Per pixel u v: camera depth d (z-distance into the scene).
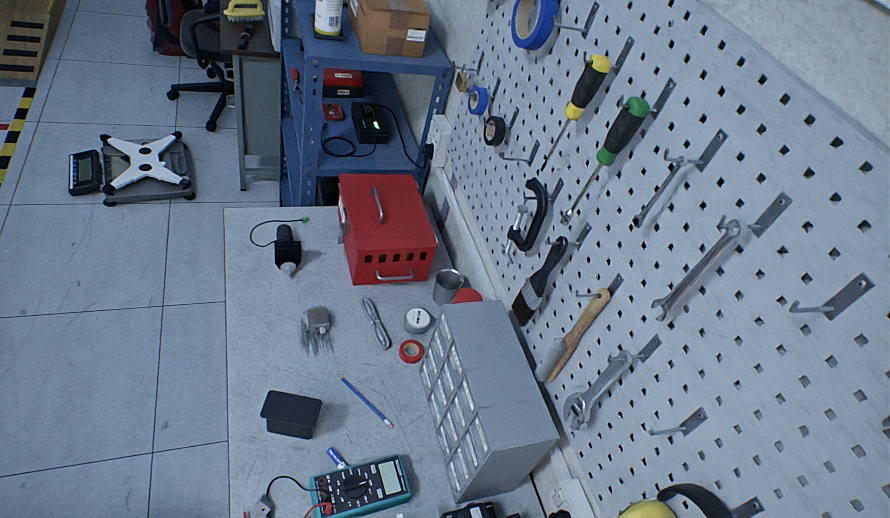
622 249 0.816
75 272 2.106
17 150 2.459
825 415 0.538
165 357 1.958
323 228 1.502
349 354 1.250
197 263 2.271
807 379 0.574
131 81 2.995
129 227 2.314
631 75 0.777
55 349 1.883
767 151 0.582
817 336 0.542
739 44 0.608
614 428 0.858
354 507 0.985
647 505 0.720
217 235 2.398
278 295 1.315
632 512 0.722
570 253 0.948
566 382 0.983
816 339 0.543
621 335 0.829
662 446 0.758
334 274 1.400
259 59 2.183
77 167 2.410
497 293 1.280
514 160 1.045
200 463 1.744
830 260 0.526
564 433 1.034
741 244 0.619
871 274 0.492
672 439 0.765
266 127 2.425
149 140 2.635
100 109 2.778
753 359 0.613
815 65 0.548
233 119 2.980
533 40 0.930
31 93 2.737
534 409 0.964
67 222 2.256
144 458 1.715
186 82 3.108
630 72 0.779
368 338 1.292
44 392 1.778
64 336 1.922
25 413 1.722
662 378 0.751
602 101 0.842
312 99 1.385
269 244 1.383
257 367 1.174
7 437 1.664
